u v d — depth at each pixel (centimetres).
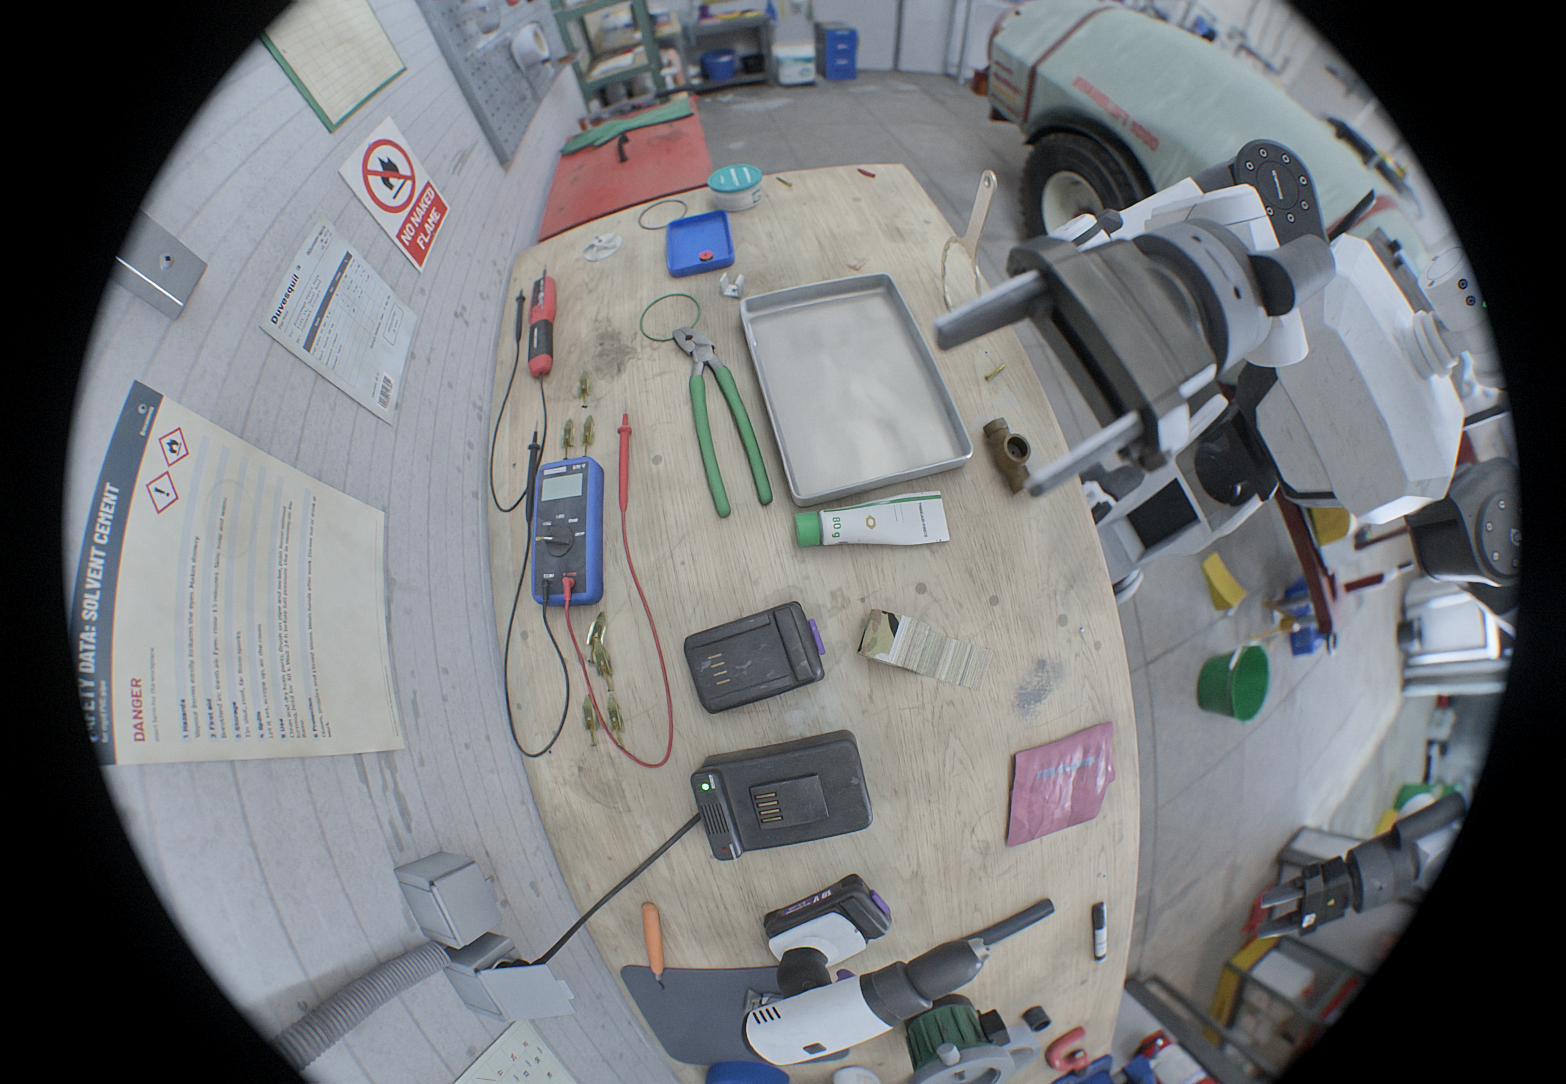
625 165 73.6
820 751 40.1
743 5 154.4
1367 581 64.4
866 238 59.2
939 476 50.4
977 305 18.5
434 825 26.3
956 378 53.2
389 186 25.8
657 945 37.3
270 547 16.5
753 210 61.7
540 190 73.7
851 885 38.4
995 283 163.0
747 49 198.5
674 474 51.7
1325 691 108.8
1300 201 12.3
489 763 38.9
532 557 46.8
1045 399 52.3
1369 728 92.5
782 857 41.8
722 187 57.1
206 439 9.9
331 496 24.4
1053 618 46.3
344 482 26.5
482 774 36.9
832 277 57.4
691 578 49.0
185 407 7.6
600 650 46.8
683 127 76.9
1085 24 57.3
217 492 11.2
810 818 37.6
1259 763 108.2
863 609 47.6
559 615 48.6
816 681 43.9
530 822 41.3
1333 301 13.7
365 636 26.3
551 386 55.5
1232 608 127.5
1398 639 98.2
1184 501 57.2
